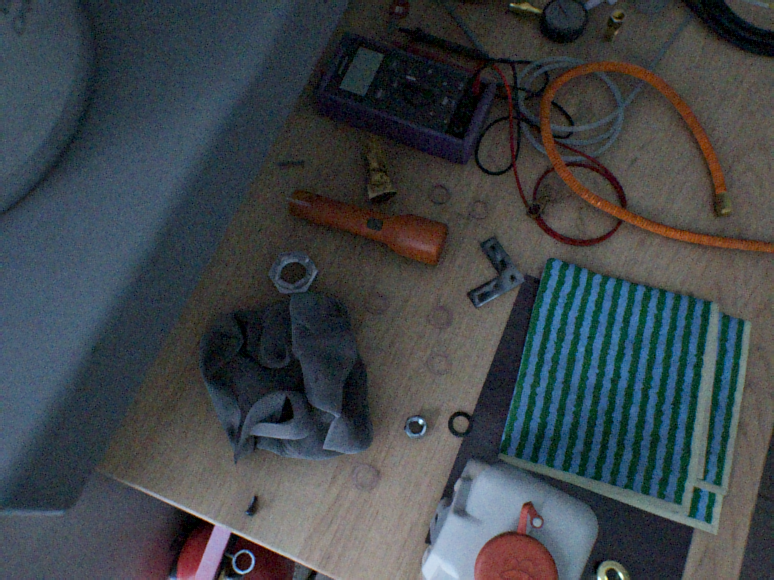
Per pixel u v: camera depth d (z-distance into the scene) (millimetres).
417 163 729
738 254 692
